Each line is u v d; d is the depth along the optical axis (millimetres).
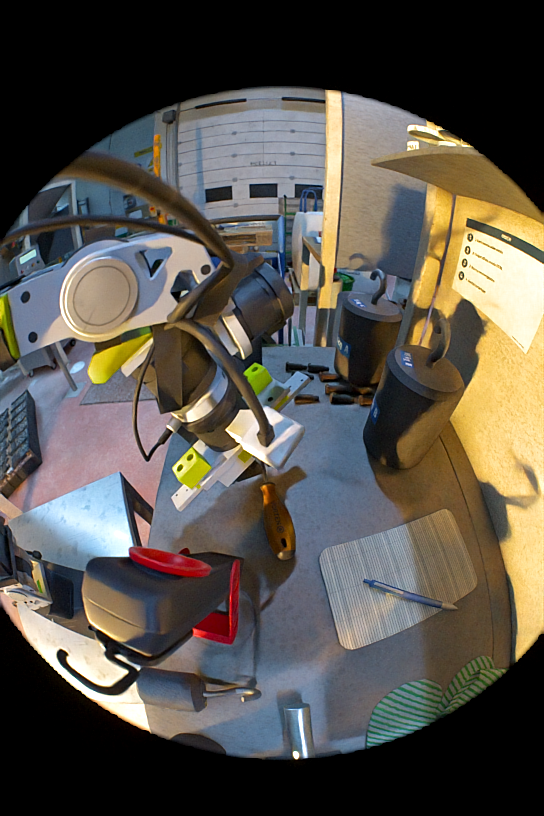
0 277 1005
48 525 344
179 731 94
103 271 86
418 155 123
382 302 398
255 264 168
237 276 130
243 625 213
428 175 187
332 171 447
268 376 267
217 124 1903
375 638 193
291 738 93
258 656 188
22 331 75
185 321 125
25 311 71
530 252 144
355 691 151
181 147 2199
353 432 392
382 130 305
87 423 1390
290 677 171
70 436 1312
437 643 176
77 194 2247
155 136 1083
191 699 115
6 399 1613
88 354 1990
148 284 109
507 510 245
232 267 122
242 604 230
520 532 209
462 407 371
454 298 350
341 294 942
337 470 348
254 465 294
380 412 314
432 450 367
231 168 2749
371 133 325
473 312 307
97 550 335
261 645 198
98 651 205
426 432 280
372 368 431
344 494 323
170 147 2164
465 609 198
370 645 191
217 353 123
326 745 90
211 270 126
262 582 248
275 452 185
